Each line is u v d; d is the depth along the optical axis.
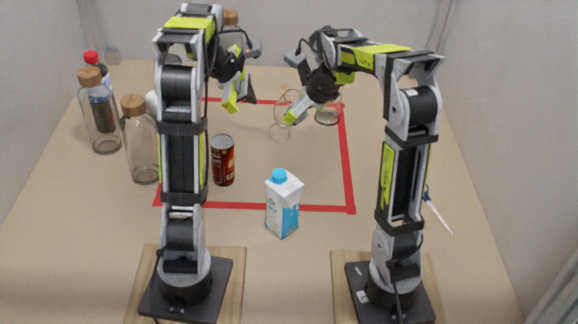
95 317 0.900
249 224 1.082
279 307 0.936
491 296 0.980
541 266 0.897
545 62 0.911
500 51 1.098
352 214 1.120
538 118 0.928
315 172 1.216
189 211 0.867
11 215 1.063
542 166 0.907
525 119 0.976
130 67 1.514
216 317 0.879
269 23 1.466
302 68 1.031
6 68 1.037
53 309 0.907
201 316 0.878
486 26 1.177
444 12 1.402
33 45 1.148
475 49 1.238
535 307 0.838
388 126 0.760
